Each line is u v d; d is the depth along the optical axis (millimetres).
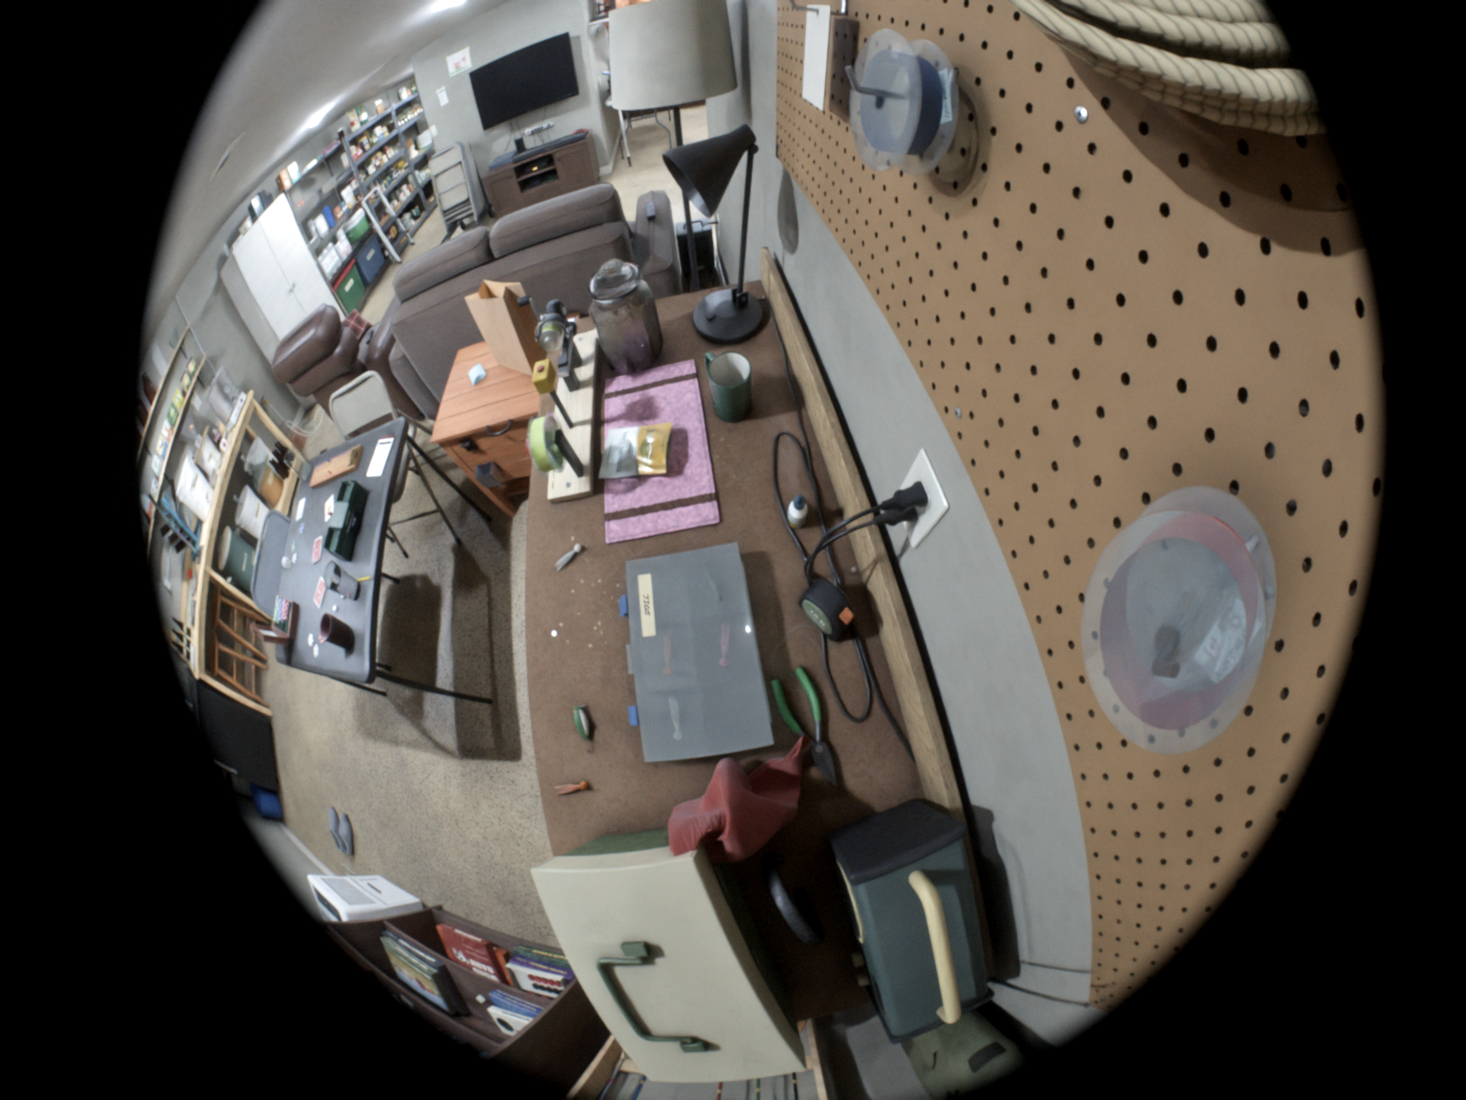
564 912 182
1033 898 159
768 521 641
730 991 142
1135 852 66
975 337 261
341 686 920
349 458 878
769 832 308
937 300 300
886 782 411
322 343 1020
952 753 382
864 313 506
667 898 213
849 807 395
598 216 1414
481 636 1261
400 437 963
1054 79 121
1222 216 59
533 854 785
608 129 3725
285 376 960
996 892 225
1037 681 239
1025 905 165
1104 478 158
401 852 539
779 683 492
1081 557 177
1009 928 170
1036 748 227
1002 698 287
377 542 753
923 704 401
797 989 208
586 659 509
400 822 645
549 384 604
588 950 155
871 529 536
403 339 1300
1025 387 217
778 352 849
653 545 616
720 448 718
